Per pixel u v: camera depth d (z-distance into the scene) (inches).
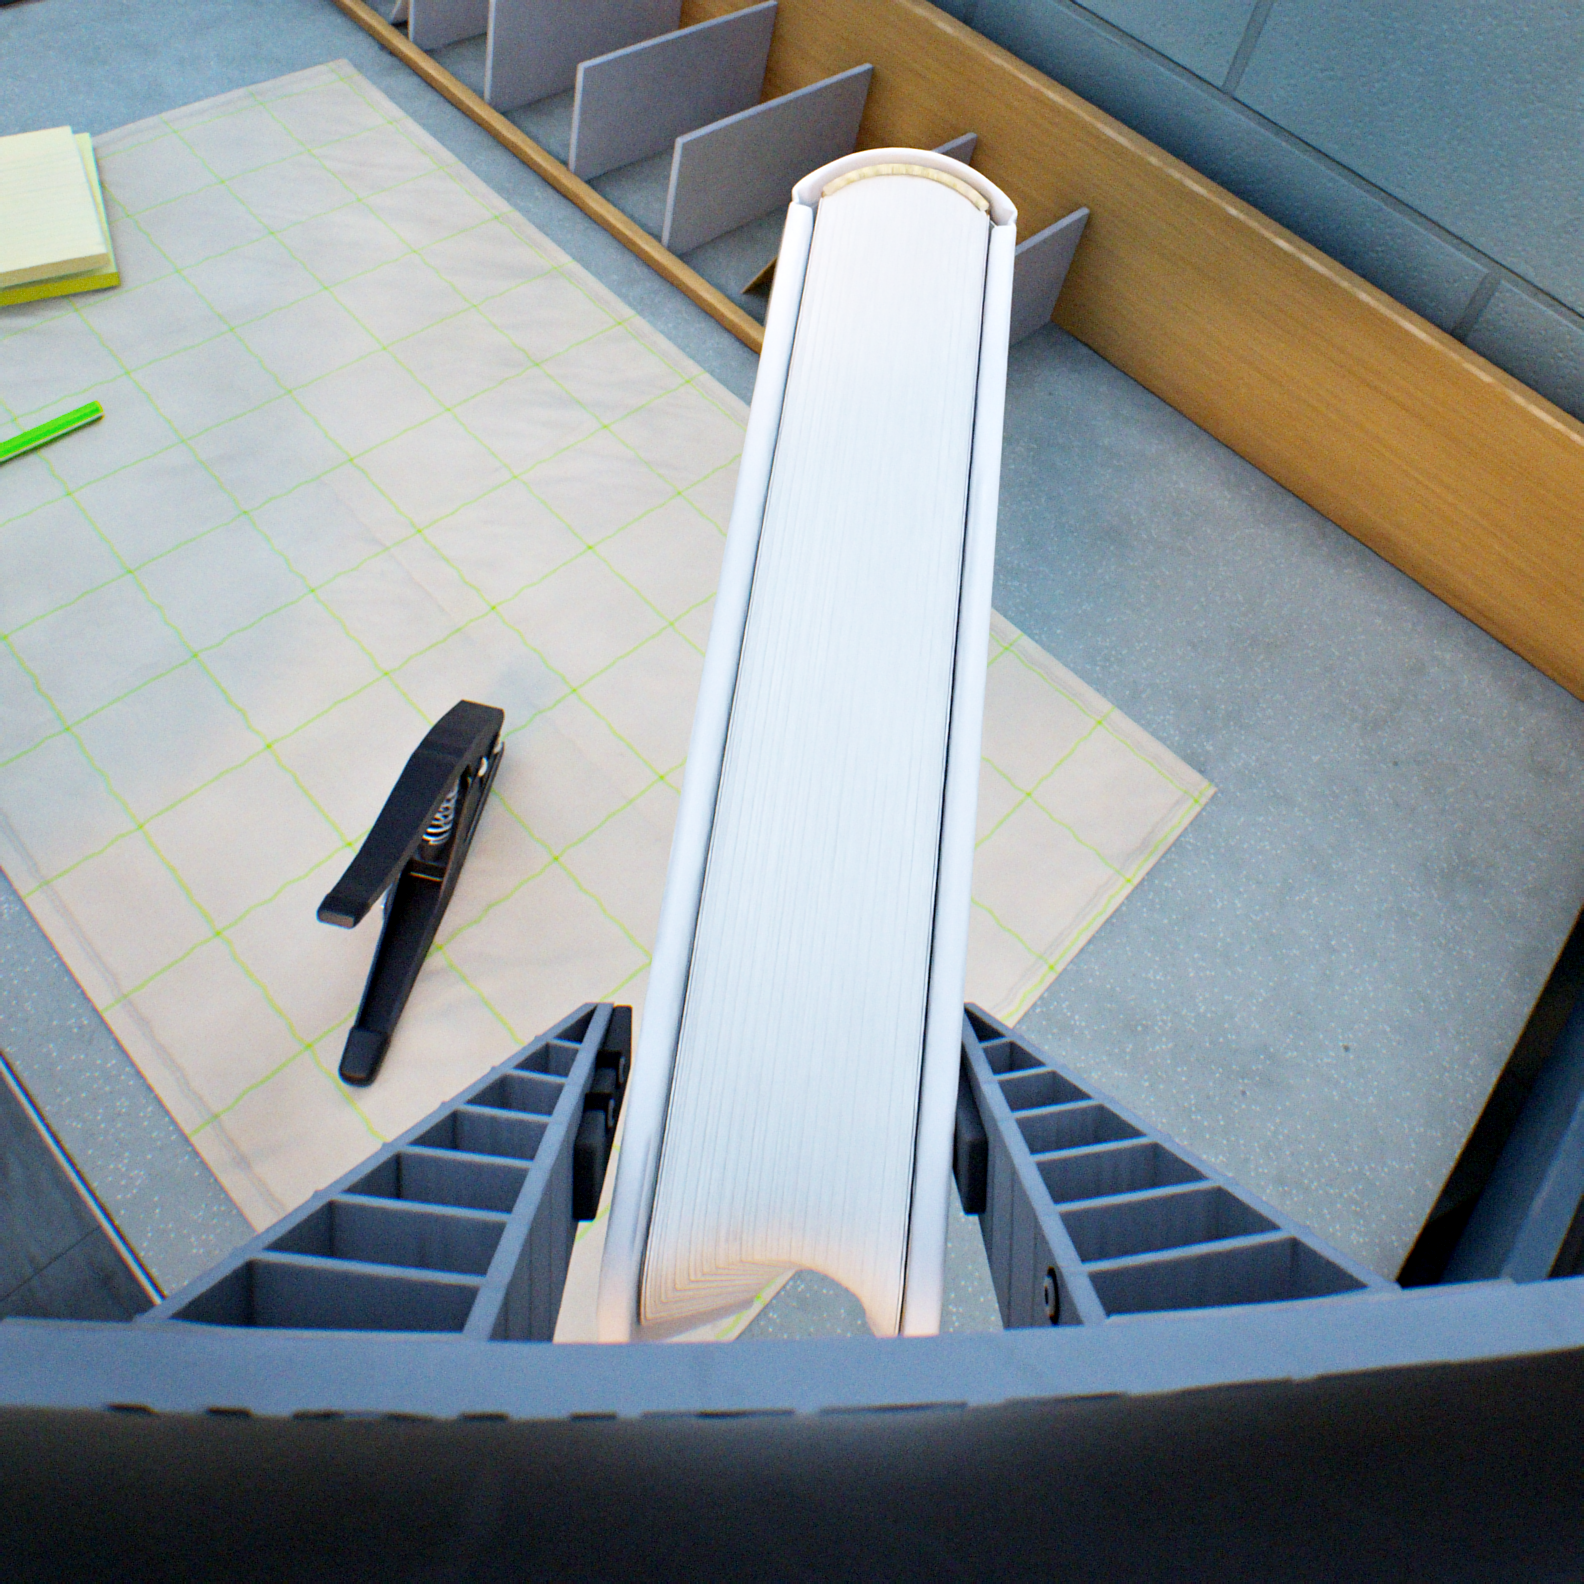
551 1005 22.26
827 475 6.50
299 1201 19.03
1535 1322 2.31
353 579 27.47
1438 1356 2.22
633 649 27.99
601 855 24.51
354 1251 3.57
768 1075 4.94
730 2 42.48
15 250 29.98
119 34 38.80
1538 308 31.90
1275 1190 22.73
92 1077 19.49
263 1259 3.22
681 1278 4.62
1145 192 35.62
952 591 6.20
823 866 5.43
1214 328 35.91
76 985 20.40
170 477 28.07
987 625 6.00
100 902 21.41
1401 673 32.57
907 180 7.63
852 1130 4.86
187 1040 20.24
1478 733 31.70
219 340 31.21
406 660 26.43
